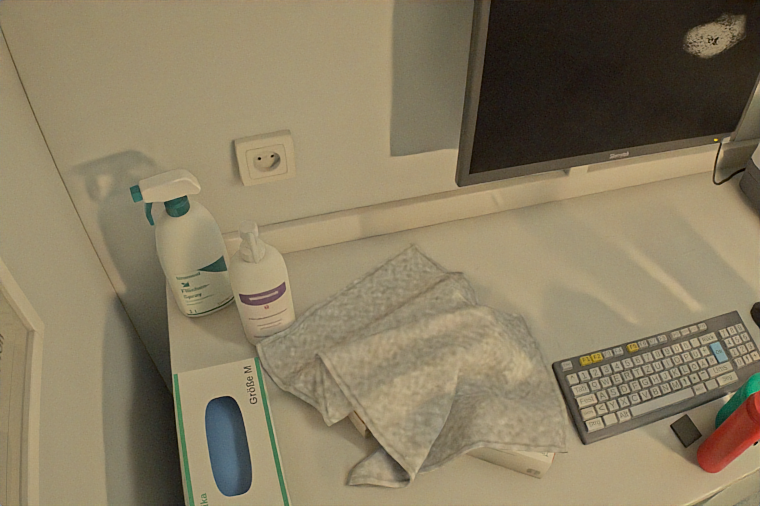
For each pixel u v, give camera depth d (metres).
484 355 0.822
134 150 0.815
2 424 0.471
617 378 0.832
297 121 0.850
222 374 0.803
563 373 0.849
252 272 0.781
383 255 1.017
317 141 0.886
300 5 0.718
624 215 1.066
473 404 0.780
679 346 0.861
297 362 0.883
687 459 0.757
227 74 0.766
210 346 0.907
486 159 0.838
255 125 0.838
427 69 0.835
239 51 0.745
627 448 0.777
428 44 0.804
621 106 0.819
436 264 0.997
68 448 0.636
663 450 0.770
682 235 1.031
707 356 0.851
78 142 0.778
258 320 0.848
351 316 0.935
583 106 0.803
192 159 0.853
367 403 0.775
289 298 0.853
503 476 0.765
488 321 0.857
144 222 0.917
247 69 0.768
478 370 0.841
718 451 0.701
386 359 0.820
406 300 0.940
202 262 0.855
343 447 0.801
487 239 1.034
